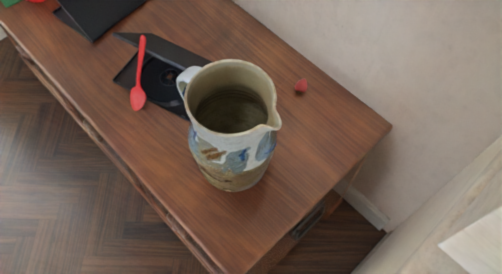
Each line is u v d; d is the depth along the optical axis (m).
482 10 0.573
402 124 0.854
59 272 1.165
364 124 0.815
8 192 1.277
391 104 0.841
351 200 1.231
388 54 0.760
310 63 0.885
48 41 0.917
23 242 1.205
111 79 0.868
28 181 1.293
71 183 1.290
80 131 1.376
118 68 0.882
